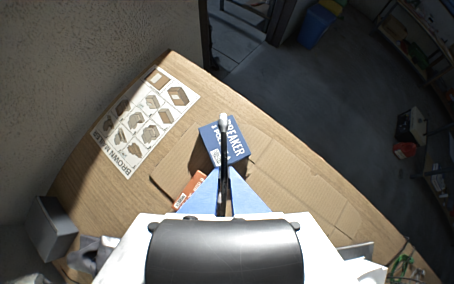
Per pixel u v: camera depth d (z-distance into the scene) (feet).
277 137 1.258
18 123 0.579
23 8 0.276
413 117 3.885
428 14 3.440
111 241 0.834
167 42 1.432
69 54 0.712
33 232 0.675
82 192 1.034
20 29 0.330
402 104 5.104
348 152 4.294
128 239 0.187
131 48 1.138
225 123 0.635
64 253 0.842
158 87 1.297
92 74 0.973
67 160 1.082
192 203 0.369
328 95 4.729
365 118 4.660
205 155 1.177
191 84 1.324
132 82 1.299
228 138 1.136
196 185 1.057
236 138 1.140
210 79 1.347
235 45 4.944
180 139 1.193
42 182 0.955
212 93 1.314
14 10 0.236
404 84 5.492
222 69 4.656
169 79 1.322
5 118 0.470
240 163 1.179
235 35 5.073
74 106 0.979
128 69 1.261
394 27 5.021
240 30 5.160
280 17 4.000
